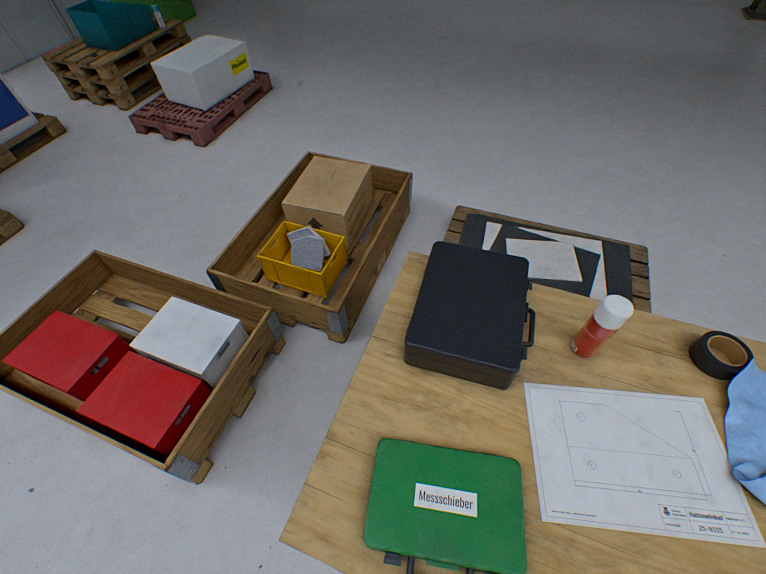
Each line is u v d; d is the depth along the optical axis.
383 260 2.434
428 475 0.761
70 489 1.714
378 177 2.641
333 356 2.082
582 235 2.387
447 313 0.938
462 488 0.745
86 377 1.691
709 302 2.221
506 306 0.945
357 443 0.861
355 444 0.859
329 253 2.221
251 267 2.308
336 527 0.763
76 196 3.019
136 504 1.669
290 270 2.063
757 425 0.847
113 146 3.451
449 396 0.921
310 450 1.785
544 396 0.913
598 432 0.858
